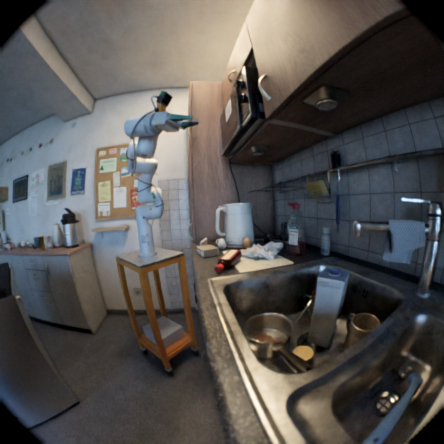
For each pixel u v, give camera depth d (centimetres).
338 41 14.6
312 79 27.1
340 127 48.8
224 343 23.4
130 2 31.8
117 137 151.3
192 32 79.4
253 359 19.3
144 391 71.7
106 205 155.0
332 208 65.8
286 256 68.4
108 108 143.7
